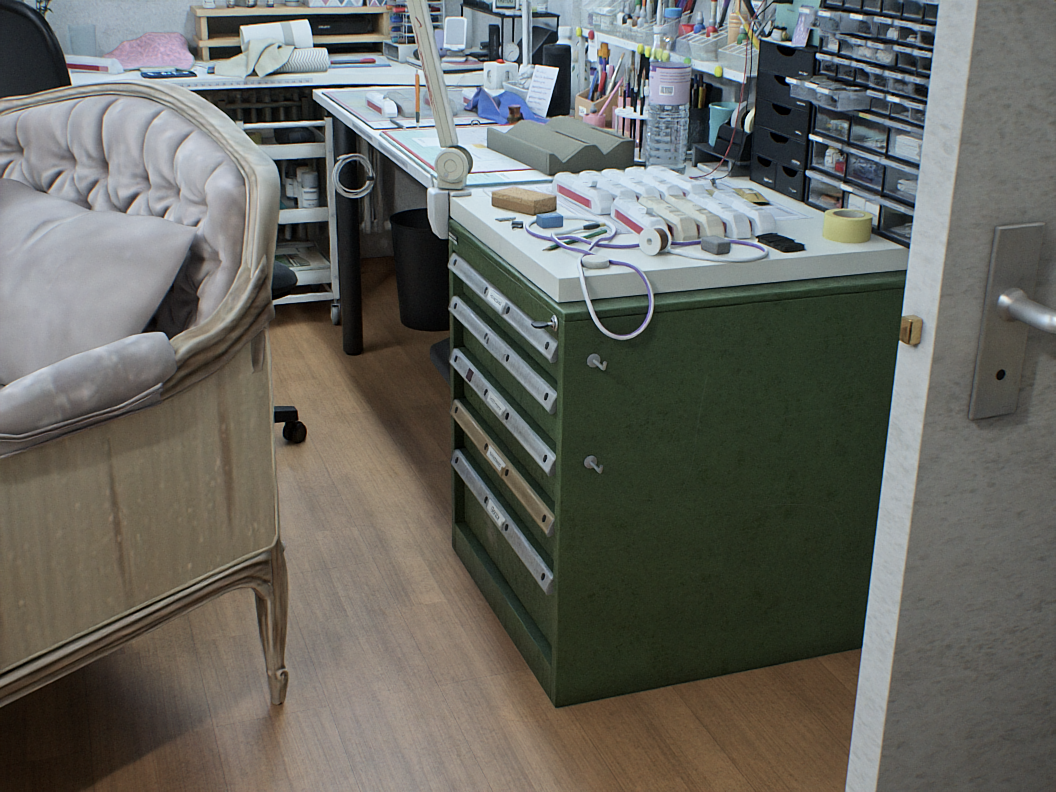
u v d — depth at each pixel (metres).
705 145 2.851
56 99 2.386
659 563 2.225
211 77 3.802
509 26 4.467
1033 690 1.150
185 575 2.016
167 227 1.999
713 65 2.758
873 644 1.096
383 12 4.221
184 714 2.232
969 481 1.037
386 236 4.690
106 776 2.077
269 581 2.151
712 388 2.139
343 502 2.990
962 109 0.915
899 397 1.021
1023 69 0.921
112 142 2.204
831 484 2.289
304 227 4.467
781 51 2.608
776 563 2.309
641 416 2.113
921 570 1.051
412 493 3.037
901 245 2.233
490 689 2.310
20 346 2.035
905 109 2.229
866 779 1.131
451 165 2.520
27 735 2.173
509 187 2.487
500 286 2.283
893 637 1.068
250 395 2.014
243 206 1.971
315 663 2.380
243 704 2.260
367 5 4.203
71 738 2.167
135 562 1.936
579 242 2.234
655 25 3.075
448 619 2.526
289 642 2.444
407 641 2.452
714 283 2.129
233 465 2.028
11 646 1.813
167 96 2.178
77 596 1.875
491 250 2.333
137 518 1.918
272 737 2.175
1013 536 1.076
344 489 3.053
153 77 3.752
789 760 2.133
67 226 2.081
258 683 2.319
